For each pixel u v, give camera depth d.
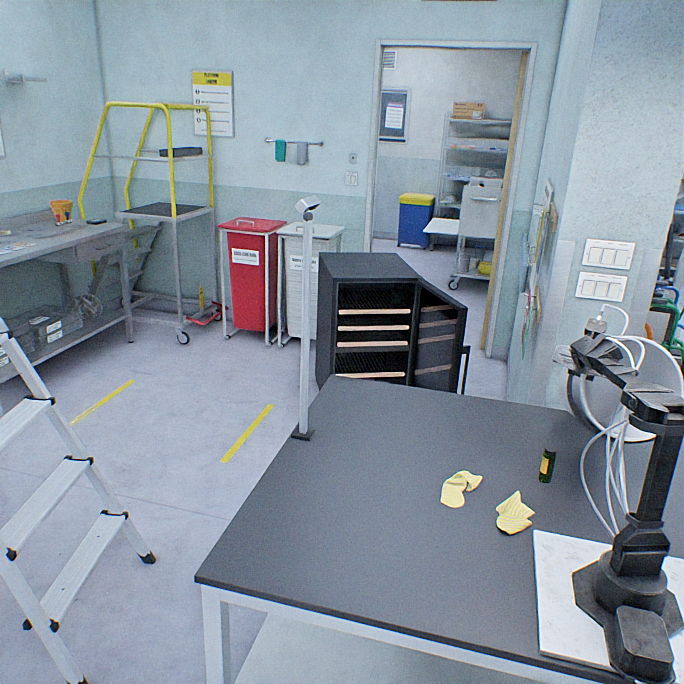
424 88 7.253
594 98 1.778
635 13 1.678
